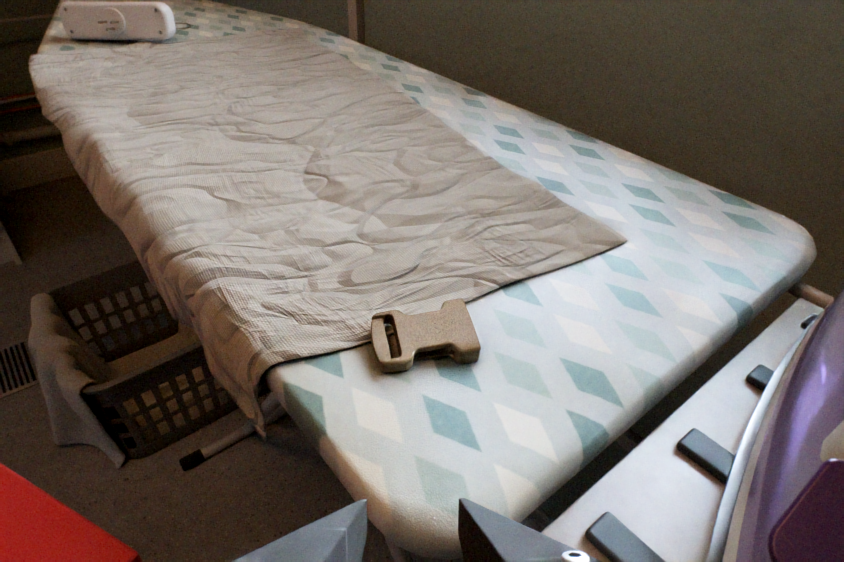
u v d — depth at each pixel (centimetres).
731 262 34.1
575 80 62.9
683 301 30.9
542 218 37.2
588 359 27.2
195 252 32.6
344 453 22.7
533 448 23.0
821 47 44.0
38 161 216.8
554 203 38.8
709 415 27.8
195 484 119.0
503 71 70.8
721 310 30.5
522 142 47.4
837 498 15.5
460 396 25.1
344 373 26.1
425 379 25.9
